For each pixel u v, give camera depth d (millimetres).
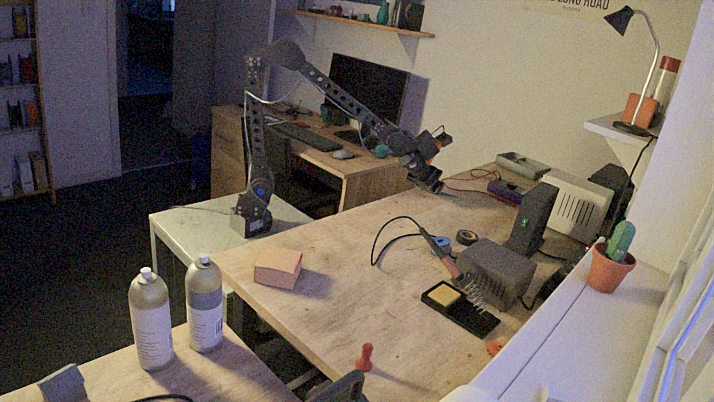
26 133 2552
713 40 665
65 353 1605
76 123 2782
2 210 2455
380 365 692
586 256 825
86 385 658
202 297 723
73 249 2248
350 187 1945
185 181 3259
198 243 1202
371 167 1997
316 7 2433
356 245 1032
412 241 1090
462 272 833
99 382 670
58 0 2383
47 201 2655
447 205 1329
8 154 2510
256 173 1225
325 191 2370
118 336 1756
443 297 856
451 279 932
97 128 2908
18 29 2135
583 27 1607
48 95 2571
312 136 2222
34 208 2549
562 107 1743
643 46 1466
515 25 1802
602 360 546
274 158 2078
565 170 1791
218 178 2686
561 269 923
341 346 720
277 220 1394
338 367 676
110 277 2099
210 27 3511
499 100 1936
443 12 2030
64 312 1810
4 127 2367
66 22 2475
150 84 6004
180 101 4164
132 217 2662
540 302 918
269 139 2055
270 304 791
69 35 2522
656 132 1010
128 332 1789
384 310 825
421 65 2186
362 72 2235
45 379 591
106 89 2849
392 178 2168
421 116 2256
